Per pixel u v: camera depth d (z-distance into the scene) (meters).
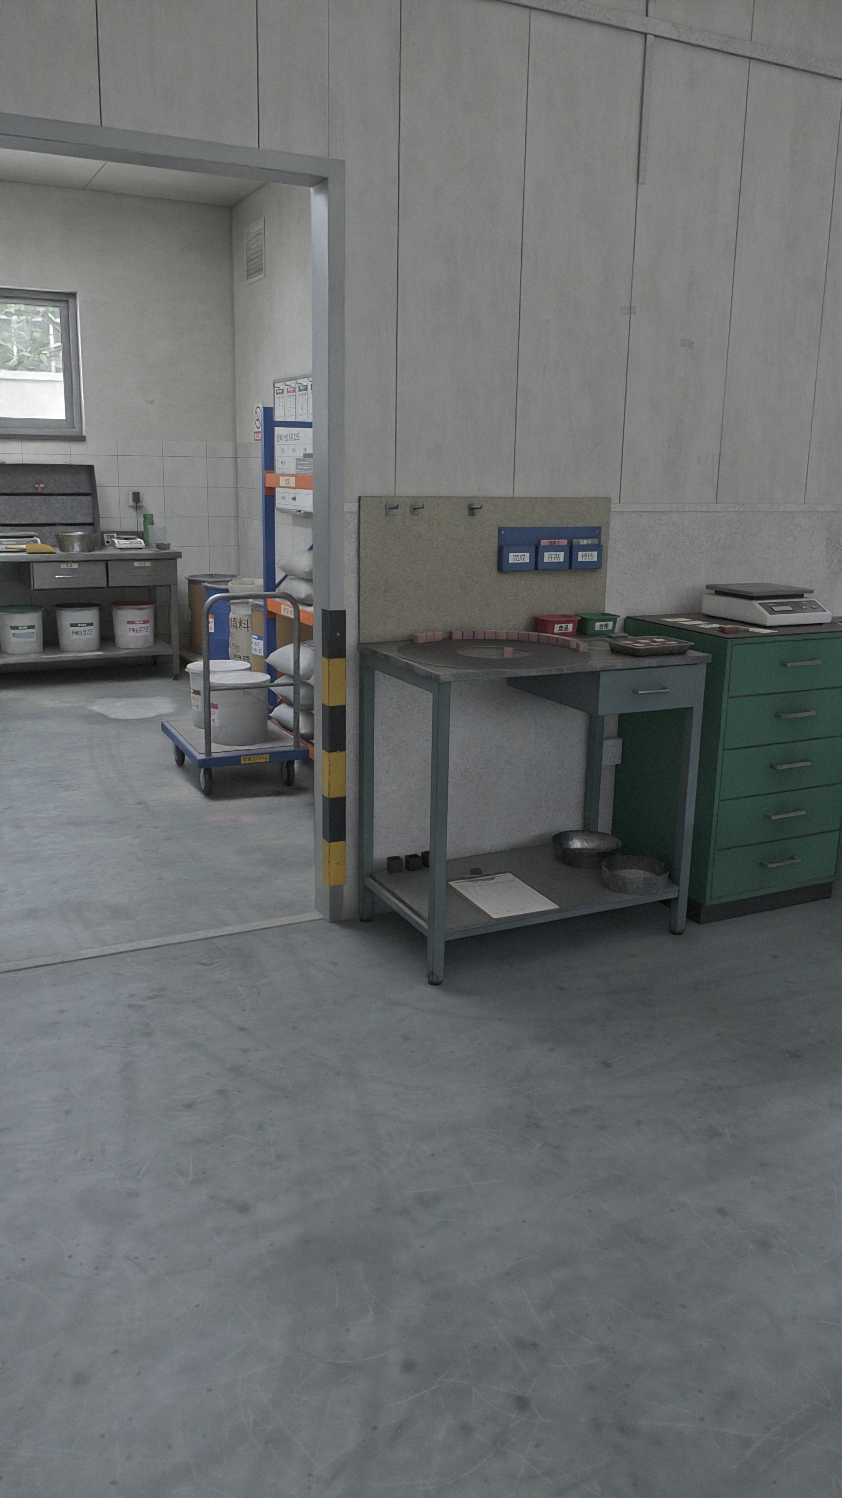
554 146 3.195
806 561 3.973
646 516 3.626
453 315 3.176
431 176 3.056
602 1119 2.426
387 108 2.961
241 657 6.646
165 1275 1.934
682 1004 2.956
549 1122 2.412
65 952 3.200
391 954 3.229
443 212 3.094
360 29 2.884
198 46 2.724
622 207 3.335
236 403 7.607
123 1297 1.880
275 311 6.767
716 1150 2.321
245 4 2.749
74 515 7.202
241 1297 1.886
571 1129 2.387
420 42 2.960
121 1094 2.487
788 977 3.125
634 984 3.067
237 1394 1.688
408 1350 1.779
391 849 3.485
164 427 7.459
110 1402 1.668
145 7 2.654
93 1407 1.658
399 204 3.035
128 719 6.098
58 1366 1.733
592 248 3.322
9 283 6.854
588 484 3.501
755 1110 2.469
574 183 3.248
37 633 6.920
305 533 6.657
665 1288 1.925
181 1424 1.632
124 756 5.334
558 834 3.632
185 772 5.079
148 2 2.654
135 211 7.076
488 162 3.119
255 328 7.121
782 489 3.851
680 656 3.145
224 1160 2.259
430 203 3.072
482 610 3.421
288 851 4.070
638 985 3.061
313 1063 2.633
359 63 2.903
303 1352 1.771
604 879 3.332
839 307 3.782
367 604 3.247
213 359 7.499
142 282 7.191
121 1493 1.519
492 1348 1.786
